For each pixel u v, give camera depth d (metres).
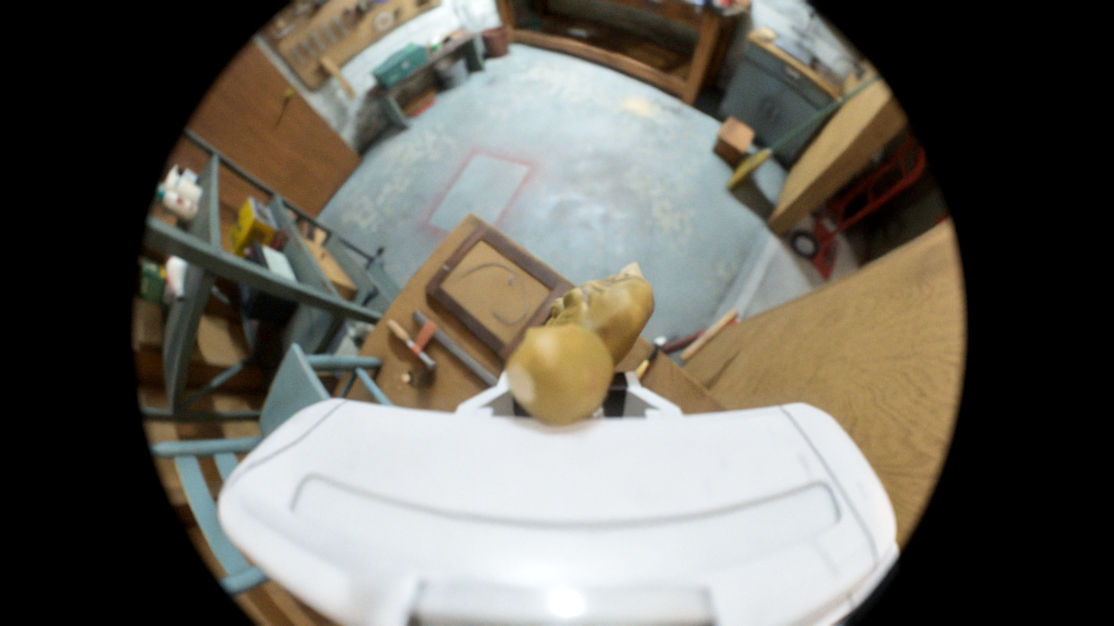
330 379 0.972
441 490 0.060
